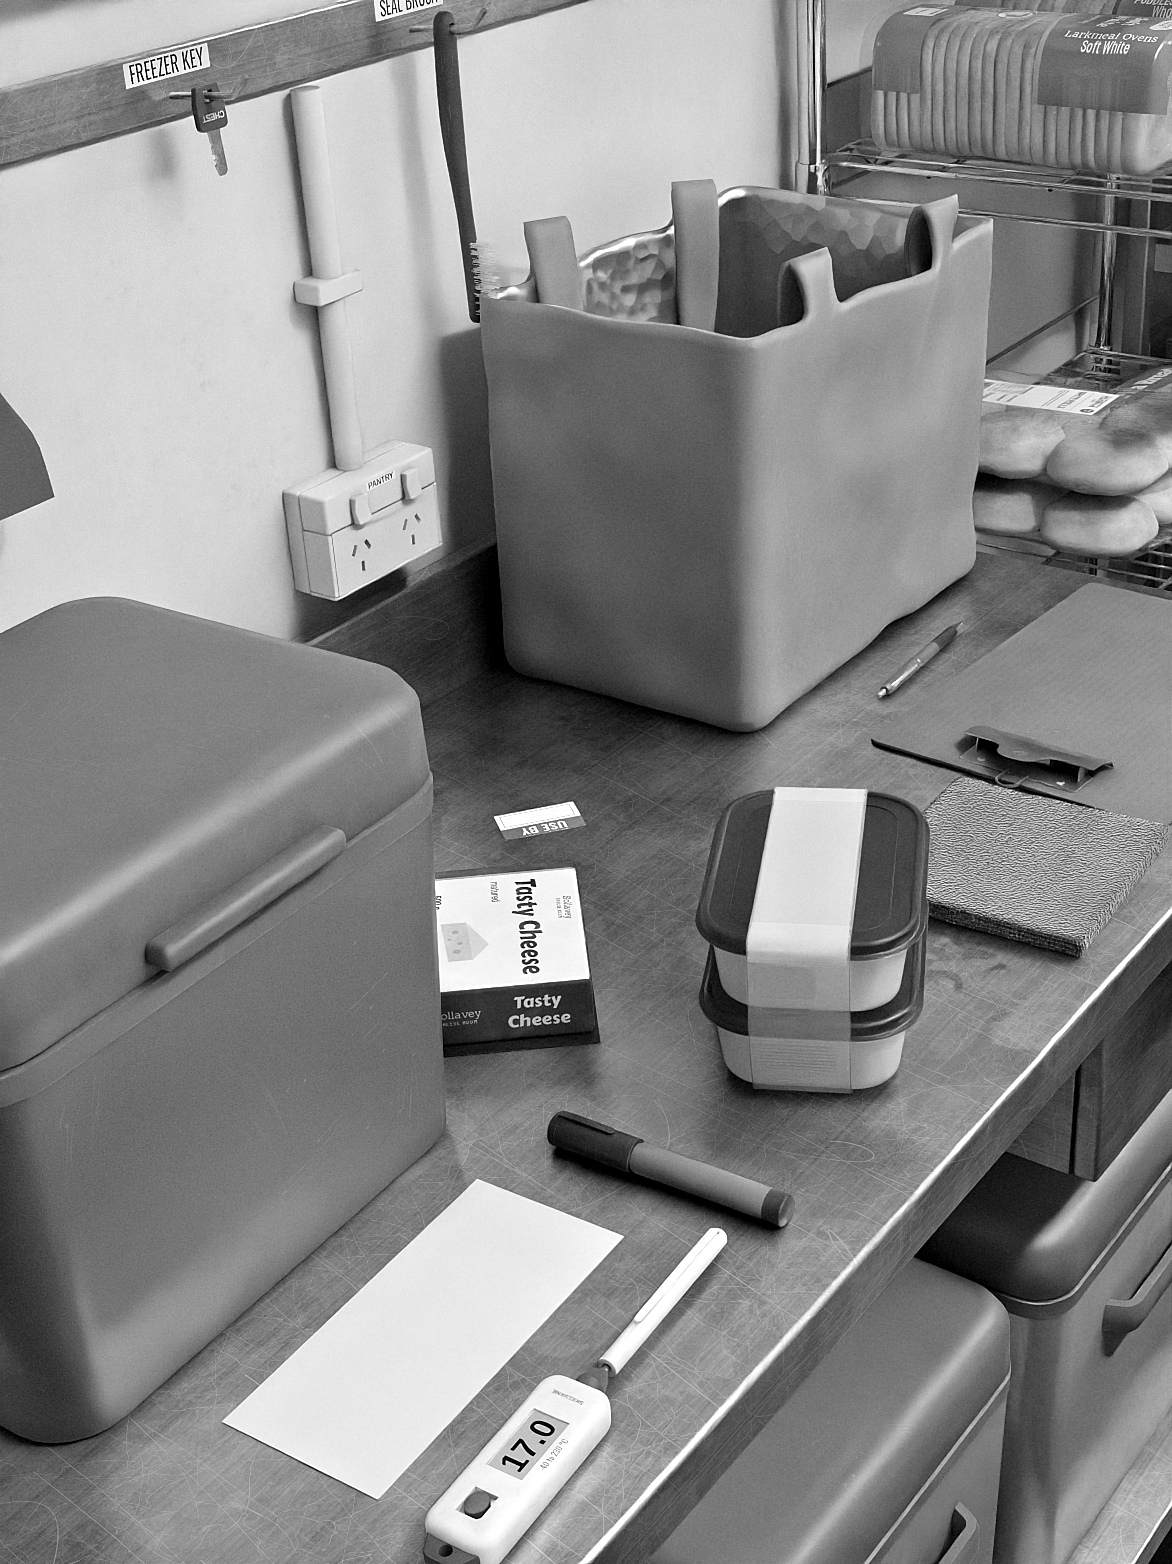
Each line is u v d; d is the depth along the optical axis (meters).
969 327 1.665
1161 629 1.670
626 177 1.734
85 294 1.324
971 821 1.418
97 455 1.363
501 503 1.602
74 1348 0.969
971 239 1.633
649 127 1.742
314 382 1.504
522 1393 1.008
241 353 1.441
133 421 1.380
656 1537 0.966
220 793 0.970
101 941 0.909
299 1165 1.069
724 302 1.776
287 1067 1.039
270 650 1.096
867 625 1.658
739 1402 1.001
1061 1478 1.689
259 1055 1.018
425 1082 1.145
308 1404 1.009
